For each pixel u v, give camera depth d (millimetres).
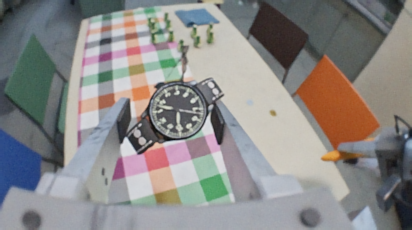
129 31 795
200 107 127
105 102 557
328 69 766
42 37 1914
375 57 1232
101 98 564
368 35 1344
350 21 1489
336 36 1716
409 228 926
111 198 400
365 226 442
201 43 756
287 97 660
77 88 577
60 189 50
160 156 481
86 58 667
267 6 1056
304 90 907
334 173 499
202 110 127
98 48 708
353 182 1248
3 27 2138
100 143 82
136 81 620
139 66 664
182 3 2620
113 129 100
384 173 231
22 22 2187
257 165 81
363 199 1159
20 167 452
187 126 123
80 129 492
